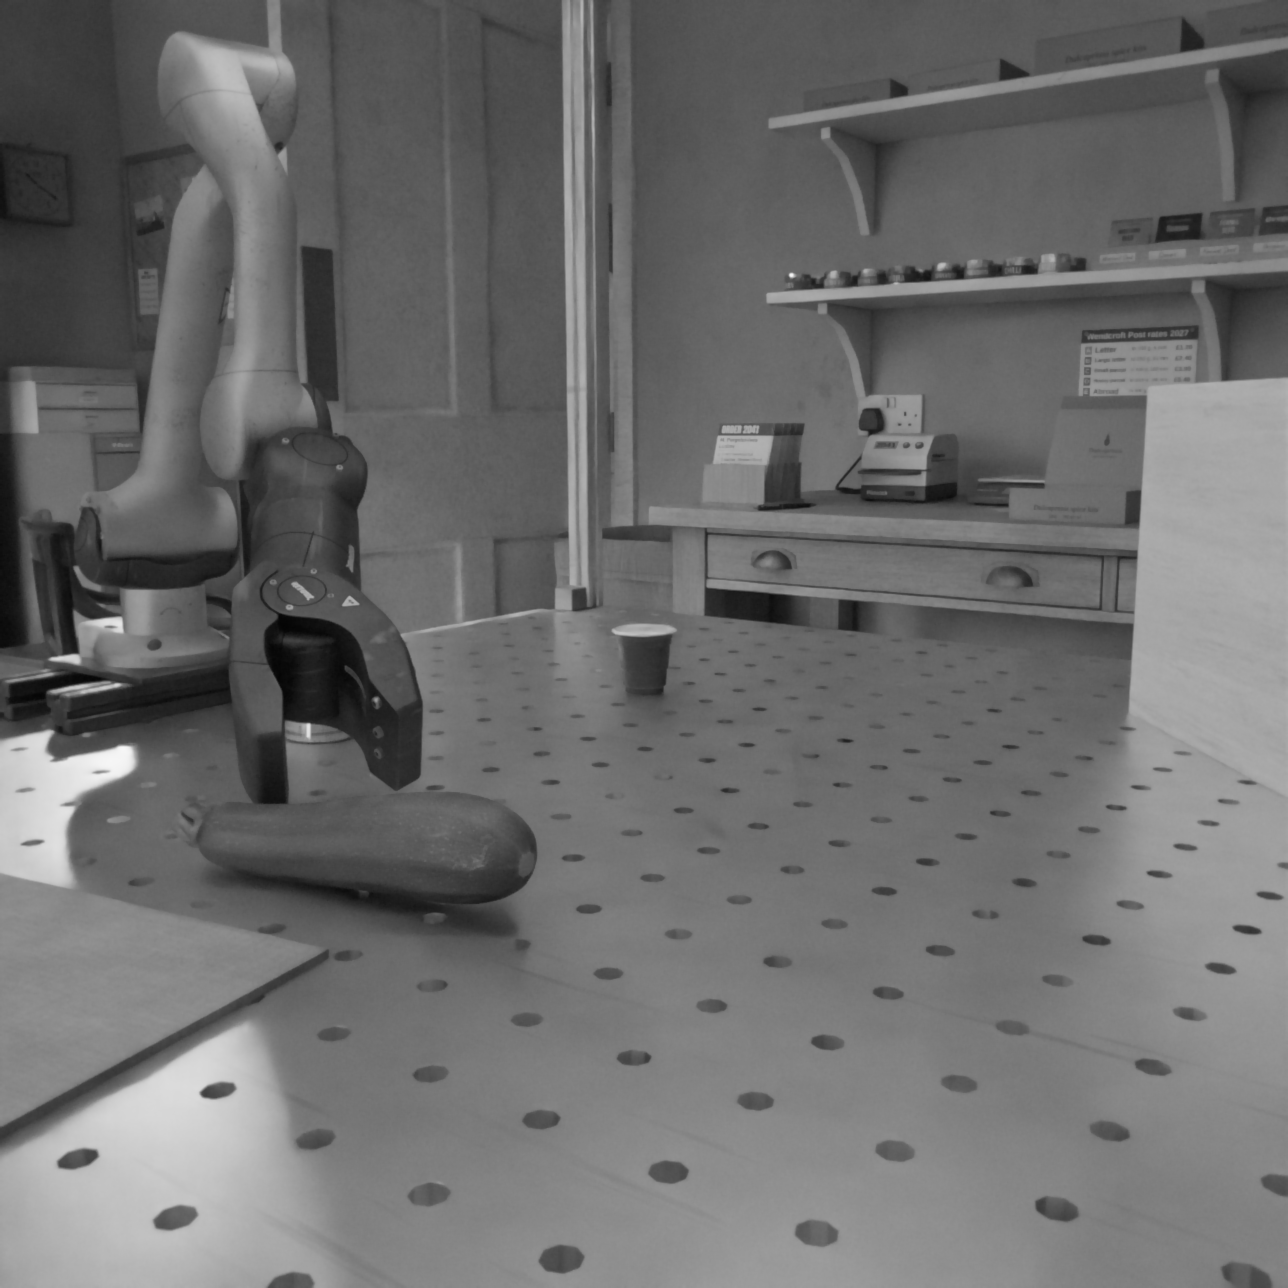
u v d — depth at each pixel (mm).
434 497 2683
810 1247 356
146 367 4179
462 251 2678
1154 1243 358
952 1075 450
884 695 1066
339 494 802
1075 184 2415
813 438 2806
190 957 540
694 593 2293
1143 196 2349
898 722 971
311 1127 418
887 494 2403
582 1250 355
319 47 2351
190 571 1029
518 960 546
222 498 1049
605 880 641
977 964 541
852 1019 492
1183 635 906
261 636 672
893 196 2626
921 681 1123
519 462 2875
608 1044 473
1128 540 1813
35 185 3836
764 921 588
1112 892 622
